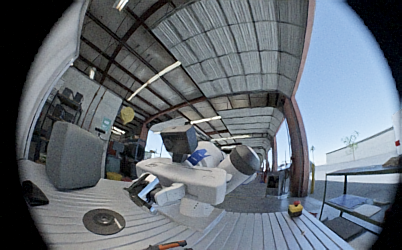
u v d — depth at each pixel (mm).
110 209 208
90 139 276
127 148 3451
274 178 3063
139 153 3904
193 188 141
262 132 7526
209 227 327
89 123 973
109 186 428
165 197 112
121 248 73
